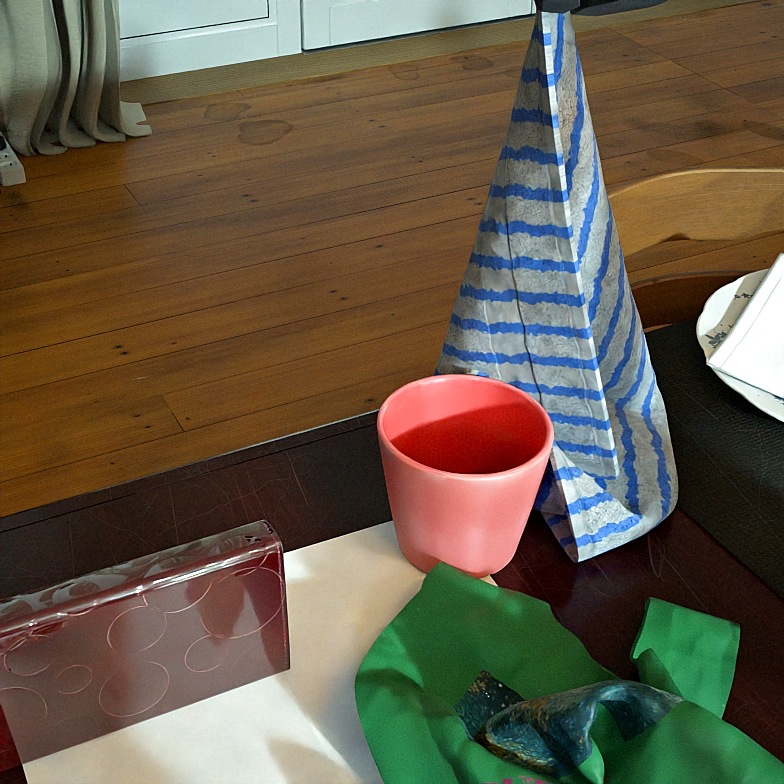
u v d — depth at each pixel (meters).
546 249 0.728
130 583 0.636
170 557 0.653
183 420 2.207
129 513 0.835
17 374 2.319
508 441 0.805
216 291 2.576
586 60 3.708
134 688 0.669
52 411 2.224
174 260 2.681
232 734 0.684
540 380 0.784
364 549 0.808
